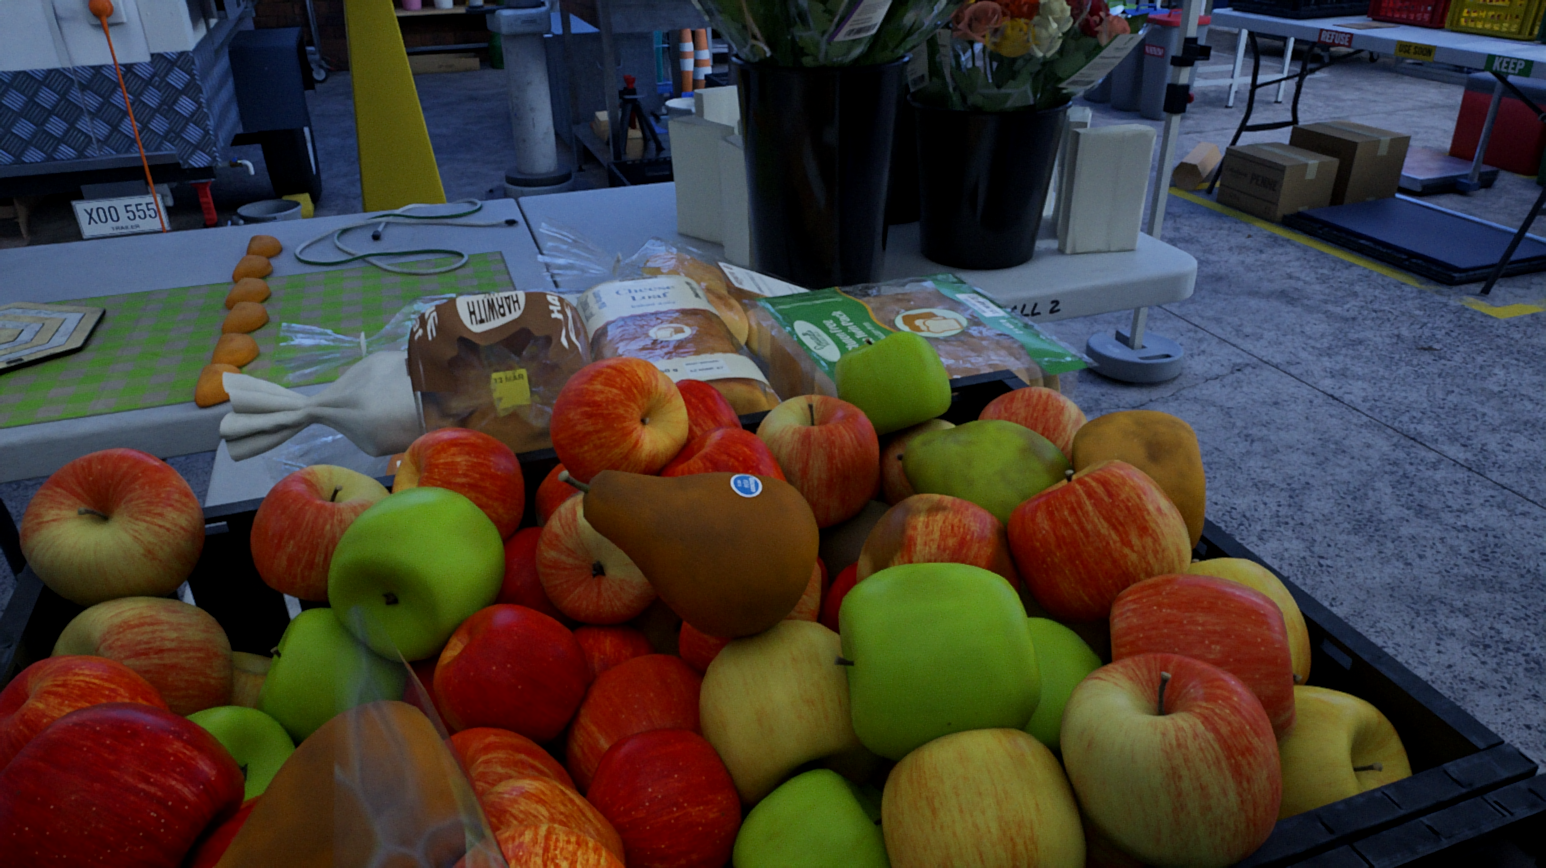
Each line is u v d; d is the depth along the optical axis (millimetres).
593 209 1822
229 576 581
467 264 1570
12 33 3079
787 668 416
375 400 847
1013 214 1471
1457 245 3720
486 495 542
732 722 413
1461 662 1861
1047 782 358
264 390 884
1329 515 2287
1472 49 3243
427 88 7102
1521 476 2421
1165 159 2704
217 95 3600
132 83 3248
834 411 571
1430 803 380
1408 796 383
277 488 521
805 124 1224
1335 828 371
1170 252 1576
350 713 339
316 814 309
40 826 339
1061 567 446
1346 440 2584
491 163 5212
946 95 1473
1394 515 2283
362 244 1666
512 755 418
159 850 348
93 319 1367
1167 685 363
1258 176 4191
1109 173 1523
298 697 482
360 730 328
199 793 362
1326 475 2437
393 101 2290
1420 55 3398
